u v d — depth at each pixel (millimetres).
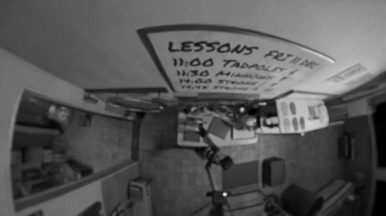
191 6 227
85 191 552
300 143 2022
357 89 586
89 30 229
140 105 1487
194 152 1989
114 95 997
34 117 1198
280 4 182
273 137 2091
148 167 1843
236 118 1338
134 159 1873
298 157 1907
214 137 1287
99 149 1856
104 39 290
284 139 2070
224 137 1282
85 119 2055
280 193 1634
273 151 1988
